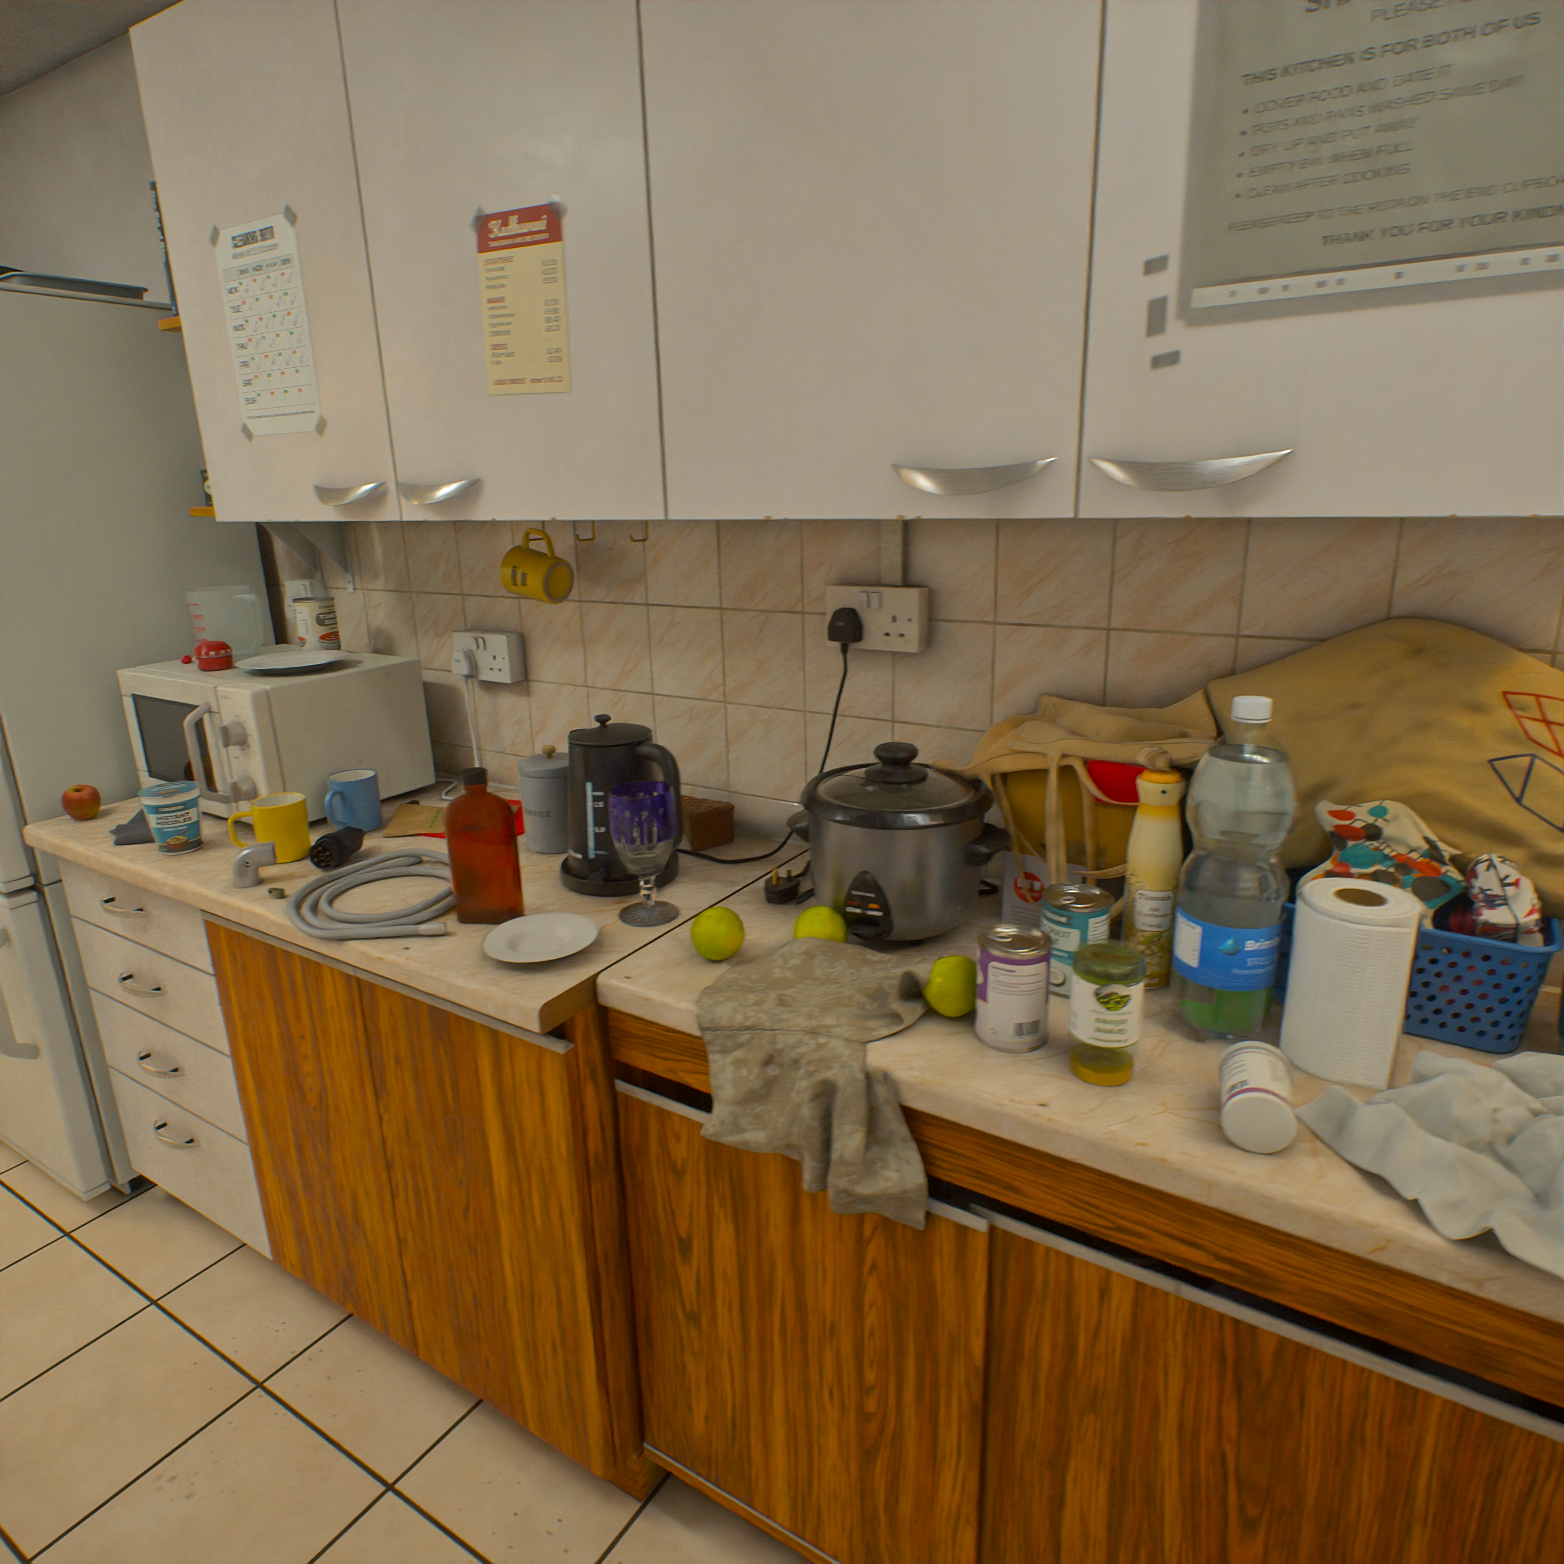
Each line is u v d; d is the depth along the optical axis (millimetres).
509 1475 1520
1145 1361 967
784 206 1048
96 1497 1504
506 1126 1311
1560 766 983
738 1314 1252
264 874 1572
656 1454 1420
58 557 1869
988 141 925
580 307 1220
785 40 1003
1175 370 890
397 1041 1403
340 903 1453
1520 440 774
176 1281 1914
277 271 1502
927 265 983
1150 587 1247
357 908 1434
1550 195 728
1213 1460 953
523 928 1318
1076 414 944
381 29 1279
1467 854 1028
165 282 2193
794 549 1508
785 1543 1312
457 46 1222
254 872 1522
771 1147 1086
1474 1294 765
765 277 1079
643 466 1229
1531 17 711
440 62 1242
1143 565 1245
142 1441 1591
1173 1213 892
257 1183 1773
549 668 1850
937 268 979
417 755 1944
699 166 1088
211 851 1680
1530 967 962
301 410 1553
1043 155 903
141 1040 1886
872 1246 1101
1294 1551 931
